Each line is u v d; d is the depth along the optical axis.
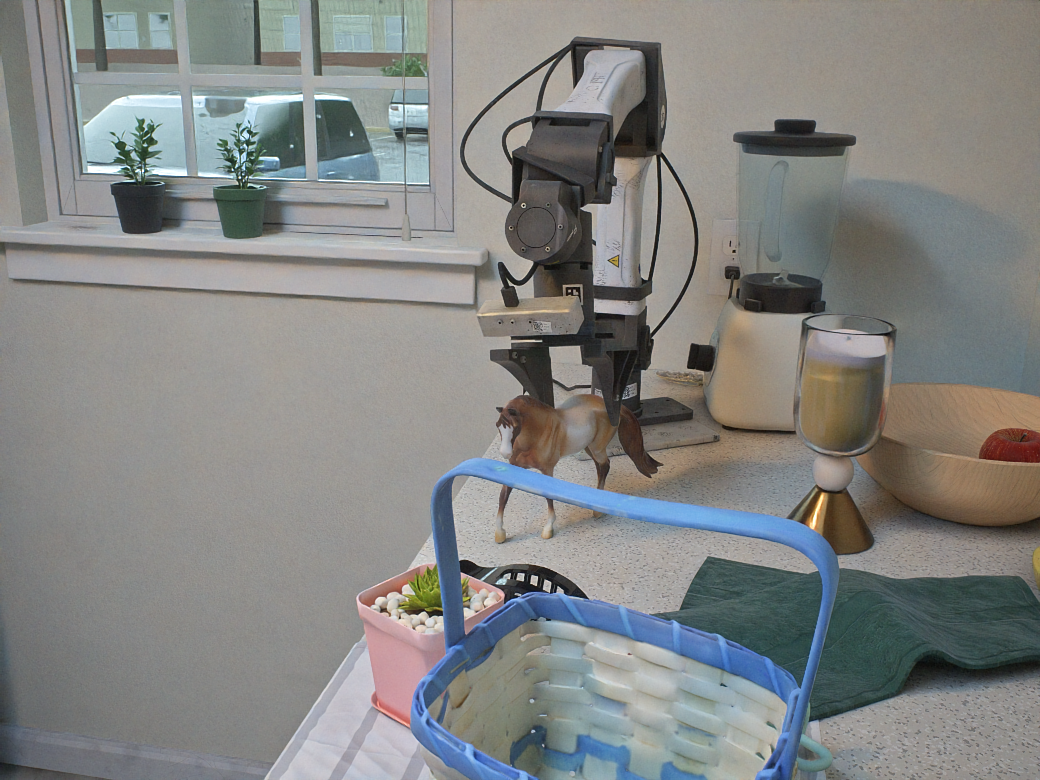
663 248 1.542
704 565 0.937
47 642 1.985
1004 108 1.399
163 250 1.688
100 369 1.792
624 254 1.209
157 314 1.740
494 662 0.604
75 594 1.939
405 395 1.692
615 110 1.035
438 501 0.543
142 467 1.831
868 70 1.419
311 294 1.658
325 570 1.817
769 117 1.461
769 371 1.277
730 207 1.506
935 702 0.742
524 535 1.003
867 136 1.443
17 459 1.879
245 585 1.859
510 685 0.618
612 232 1.204
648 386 1.496
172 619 1.912
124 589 1.914
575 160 0.941
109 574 1.911
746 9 1.427
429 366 1.669
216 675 1.928
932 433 1.197
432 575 0.709
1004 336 1.482
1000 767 0.673
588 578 0.919
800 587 0.852
